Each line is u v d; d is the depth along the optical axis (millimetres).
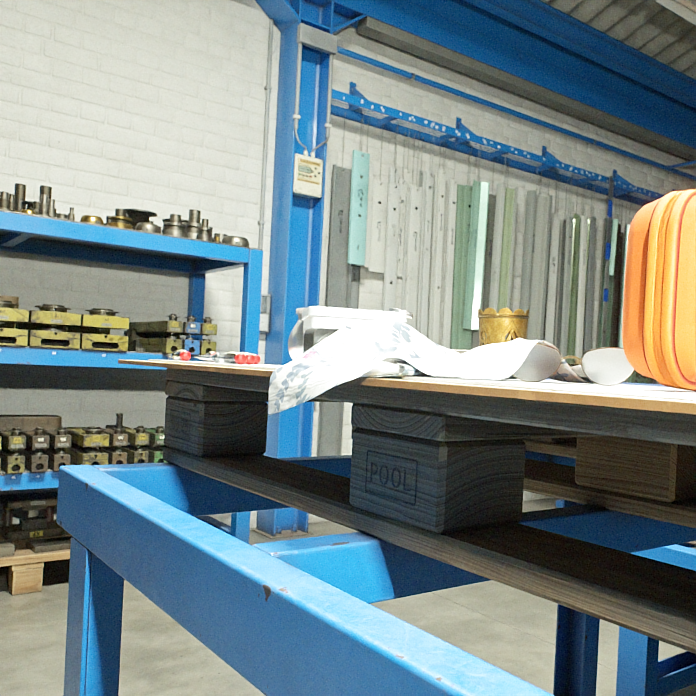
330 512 752
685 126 5865
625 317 506
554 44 4895
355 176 4034
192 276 3579
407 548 657
